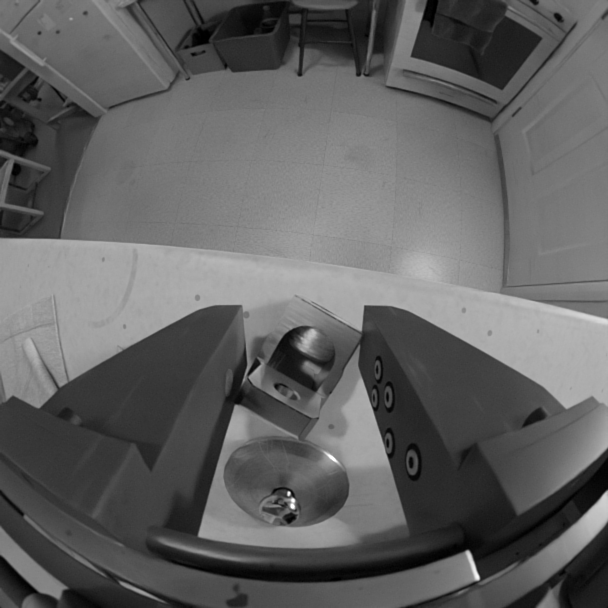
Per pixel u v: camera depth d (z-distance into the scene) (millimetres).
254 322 123
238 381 86
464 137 978
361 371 96
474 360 57
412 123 1000
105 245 132
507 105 770
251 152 1057
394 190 1008
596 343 104
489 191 970
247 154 1059
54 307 135
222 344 69
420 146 998
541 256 698
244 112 1064
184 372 53
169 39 839
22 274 142
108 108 1146
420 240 999
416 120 998
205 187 1072
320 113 1035
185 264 126
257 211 1052
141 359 56
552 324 110
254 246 1051
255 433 123
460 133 980
